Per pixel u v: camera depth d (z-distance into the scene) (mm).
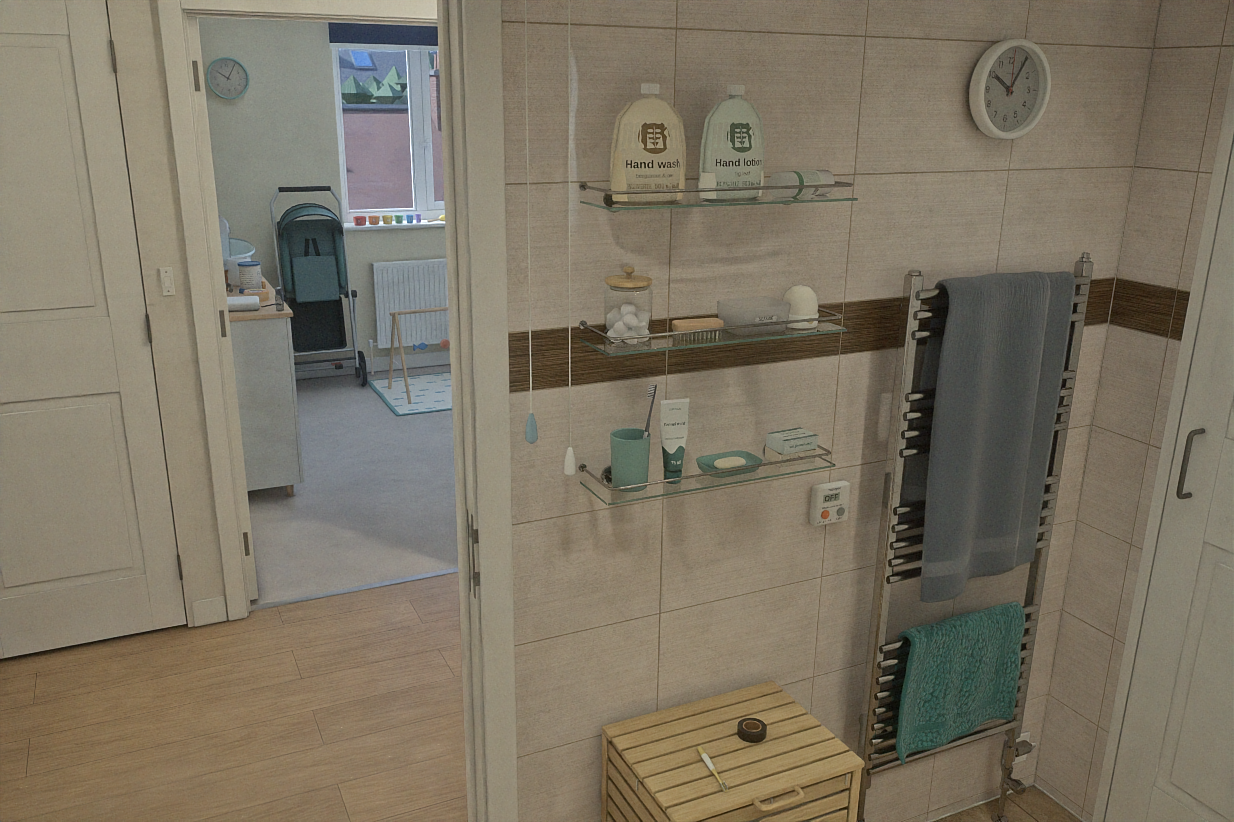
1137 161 2301
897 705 2343
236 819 2636
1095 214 2302
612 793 2075
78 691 3180
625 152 1679
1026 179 2184
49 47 2924
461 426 1830
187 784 2765
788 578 2213
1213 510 2239
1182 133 2197
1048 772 2762
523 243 1738
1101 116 2226
